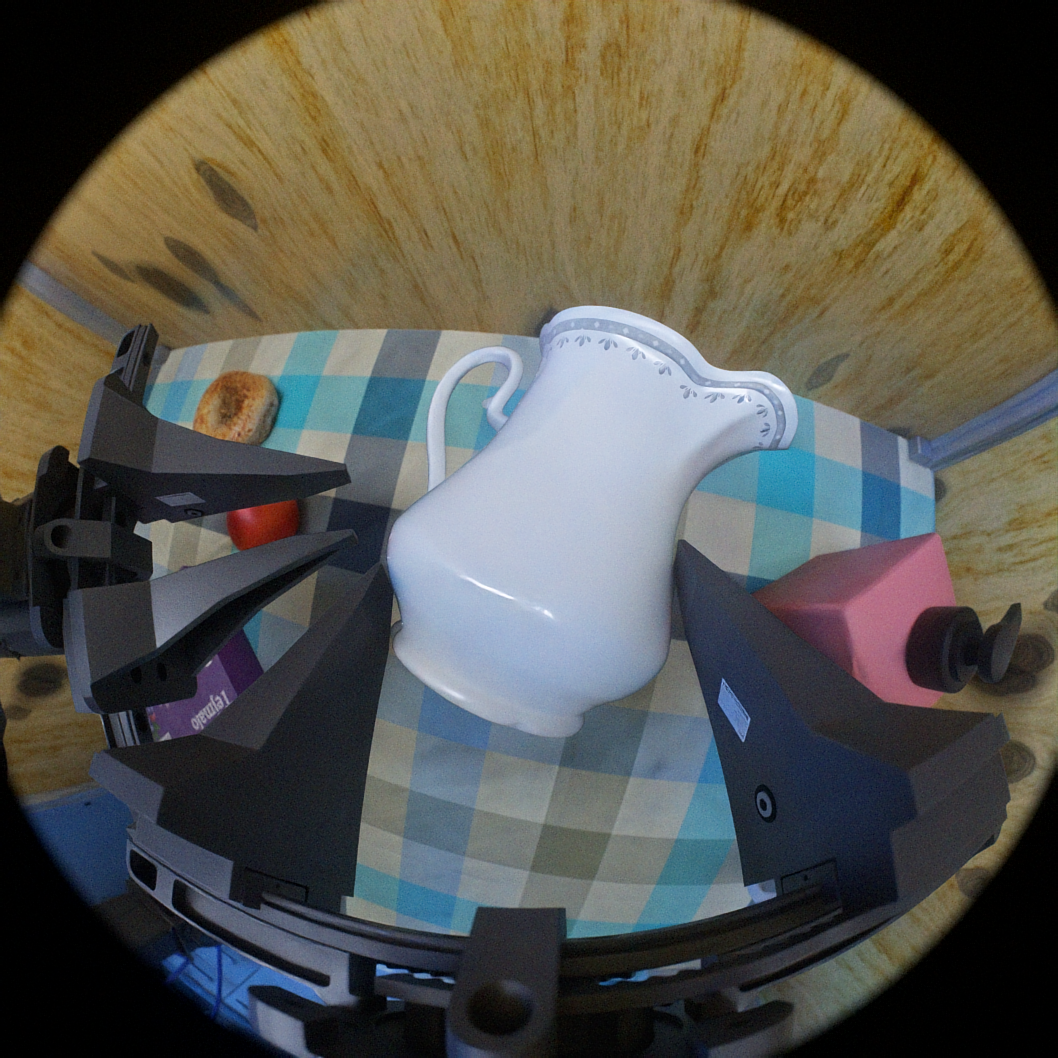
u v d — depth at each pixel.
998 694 0.122
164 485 0.086
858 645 0.127
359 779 0.081
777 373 0.248
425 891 0.246
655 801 0.242
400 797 0.258
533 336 0.288
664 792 0.242
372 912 0.245
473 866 0.247
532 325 0.273
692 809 0.238
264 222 0.165
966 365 0.132
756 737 0.063
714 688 0.080
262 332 0.313
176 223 0.140
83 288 0.162
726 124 0.084
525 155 0.127
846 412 0.258
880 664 0.122
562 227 0.173
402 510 0.282
